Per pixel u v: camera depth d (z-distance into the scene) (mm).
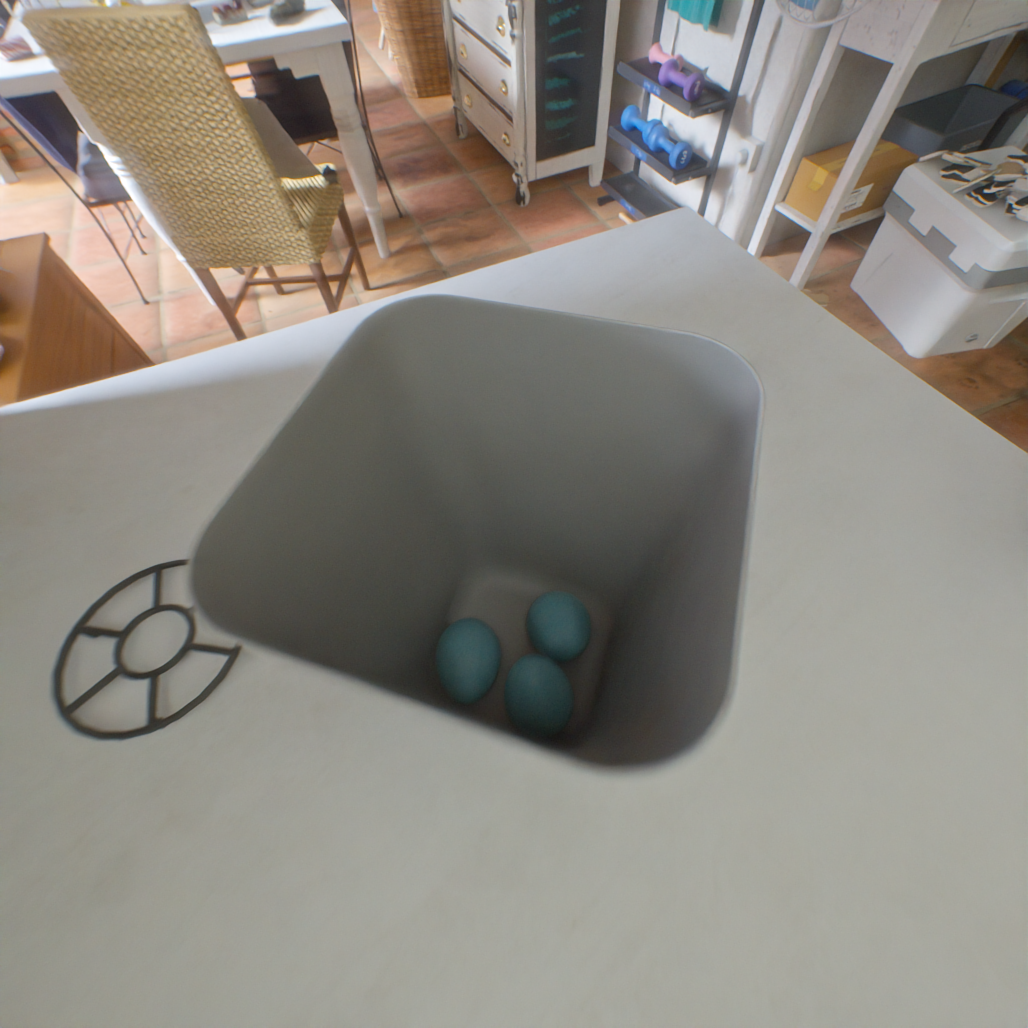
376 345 298
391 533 357
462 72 2665
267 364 736
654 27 1963
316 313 2096
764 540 527
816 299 1918
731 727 431
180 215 1486
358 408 295
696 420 290
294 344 758
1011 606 474
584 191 2513
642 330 269
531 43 1985
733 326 716
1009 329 1661
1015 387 1626
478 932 367
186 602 530
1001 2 1386
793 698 440
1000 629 463
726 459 259
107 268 2378
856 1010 337
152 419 687
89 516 601
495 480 411
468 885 382
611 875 380
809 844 384
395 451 341
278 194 1432
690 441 301
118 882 400
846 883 371
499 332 300
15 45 1517
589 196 2483
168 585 543
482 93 2497
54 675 475
